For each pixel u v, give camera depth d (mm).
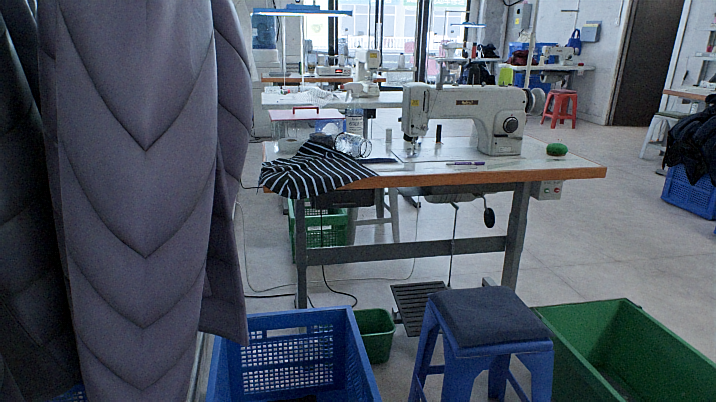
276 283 2365
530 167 1648
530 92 1745
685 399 1488
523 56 6701
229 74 717
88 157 399
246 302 2197
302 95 3157
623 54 6254
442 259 2646
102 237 415
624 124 6545
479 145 1836
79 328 485
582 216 3306
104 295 445
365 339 1743
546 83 7610
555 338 1540
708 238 2987
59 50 413
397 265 2569
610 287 2388
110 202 397
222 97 730
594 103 6744
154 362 486
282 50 7911
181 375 532
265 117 5393
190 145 423
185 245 446
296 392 1597
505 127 1734
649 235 3015
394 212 2785
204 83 446
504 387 1586
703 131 3149
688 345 1498
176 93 402
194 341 539
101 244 419
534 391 1261
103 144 387
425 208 3399
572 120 6310
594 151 5134
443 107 1680
